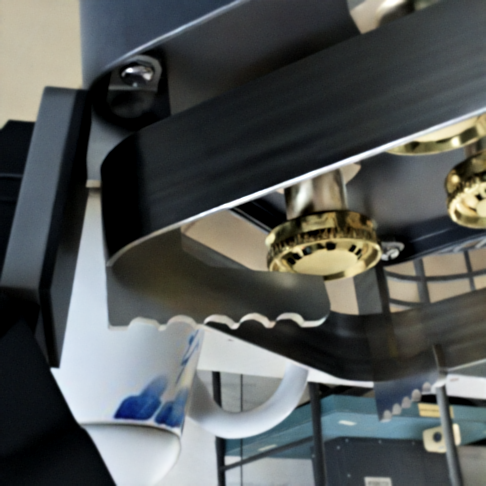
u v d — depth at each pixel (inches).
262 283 5.77
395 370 8.30
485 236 8.88
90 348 10.74
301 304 5.78
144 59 5.87
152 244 5.72
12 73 9.74
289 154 4.88
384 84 4.69
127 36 5.69
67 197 5.11
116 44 5.74
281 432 97.60
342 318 8.89
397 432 104.28
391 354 8.44
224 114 5.19
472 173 6.28
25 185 5.13
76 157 5.34
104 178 5.72
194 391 12.25
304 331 8.18
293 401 12.59
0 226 5.15
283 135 4.94
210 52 6.02
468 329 8.66
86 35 6.07
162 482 105.18
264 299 5.74
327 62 4.92
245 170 5.01
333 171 7.23
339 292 16.86
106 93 6.07
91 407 10.67
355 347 8.84
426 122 4.50
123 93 6.09
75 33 9.24
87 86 5.94
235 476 111.71
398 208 8.51
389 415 8.57
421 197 8.35
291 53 6.12
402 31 4.72
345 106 4.78
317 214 6.84
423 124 4.51
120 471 10.89
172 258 5.71
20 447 4.26
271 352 7.54
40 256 4.89
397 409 8.37
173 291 5.63
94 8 6.01
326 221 6.83
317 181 7.15
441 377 7.50
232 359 20.10
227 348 19.35
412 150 5.69
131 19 5.72
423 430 104.98
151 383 11.10
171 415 11.38
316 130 4.83
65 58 9.60
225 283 5.72
